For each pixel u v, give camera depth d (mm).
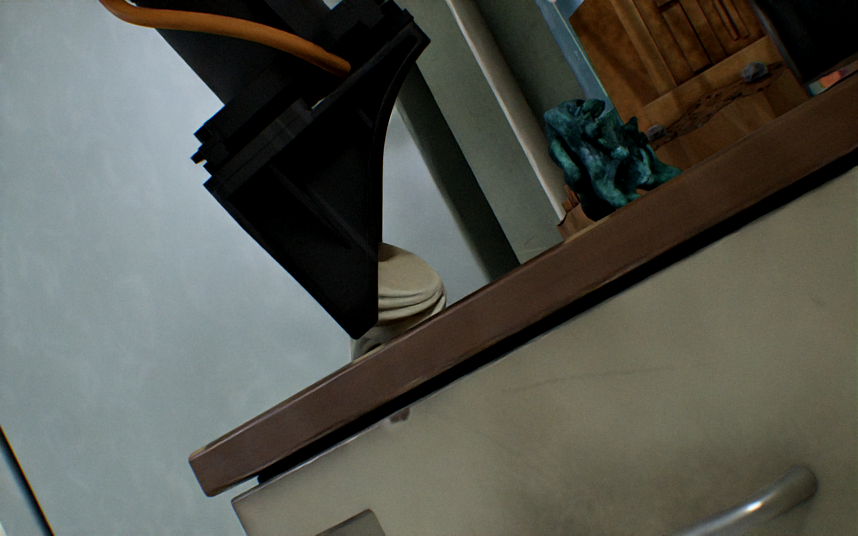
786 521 646
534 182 1229
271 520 796
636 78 821
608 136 684
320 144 768
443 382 828
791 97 730
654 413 668
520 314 687
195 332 1481
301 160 768
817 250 614
